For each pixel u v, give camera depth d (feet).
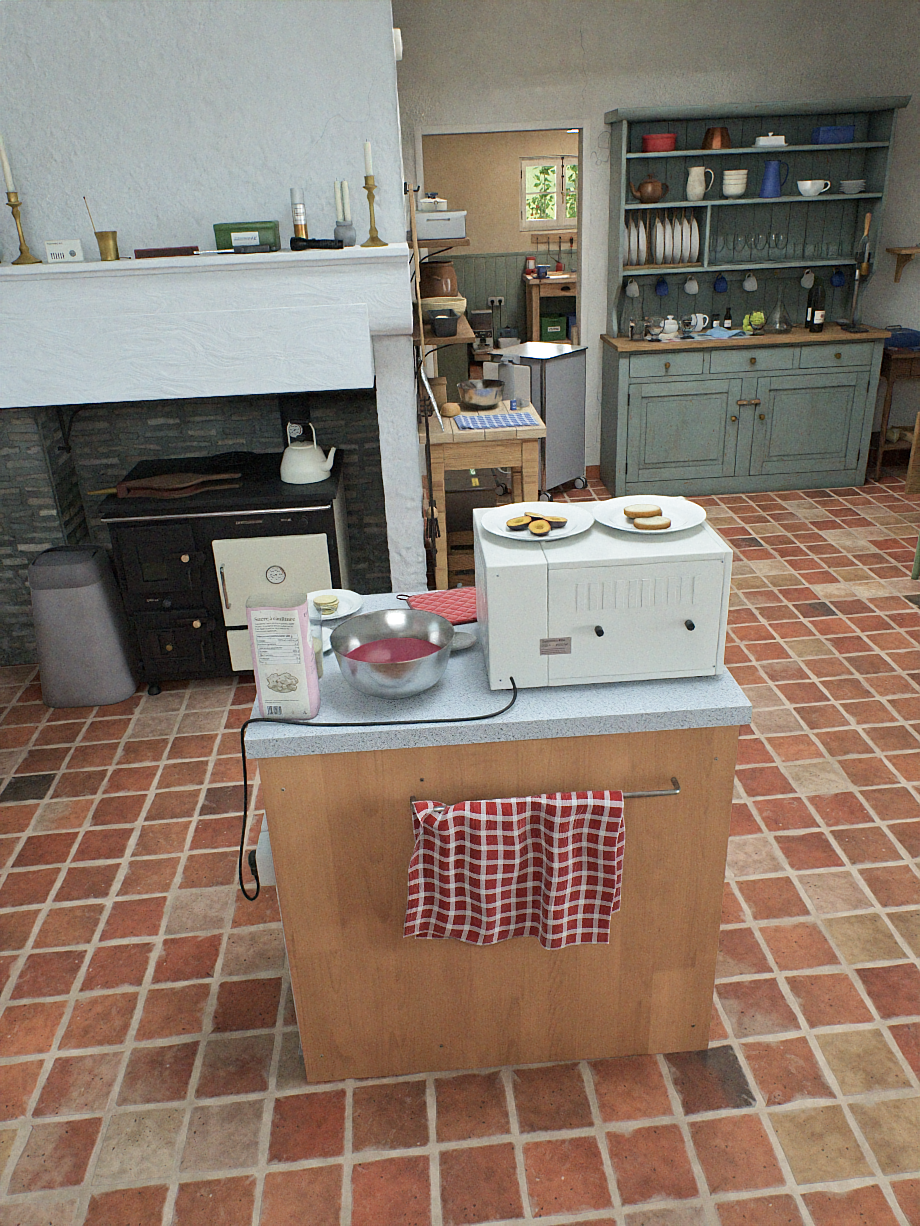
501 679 5.823
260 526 11.270
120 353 10.106
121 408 12.698
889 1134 6.252
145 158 9.957
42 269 9.581
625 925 6.364
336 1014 6.542
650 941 6.438
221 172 10.064
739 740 10.642
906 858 8.730
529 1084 6.714
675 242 17.412
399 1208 5.941
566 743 5.727
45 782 10.467
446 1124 6.457
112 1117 6.616
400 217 10.342
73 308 9.928
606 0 16.496
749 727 10.885
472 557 13.857
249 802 9.959
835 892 8.357
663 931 6.408
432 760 5.719
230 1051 7.080
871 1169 6.041
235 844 9.328
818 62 17.104
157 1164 6.278
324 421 12.938
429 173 31.287
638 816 5.990
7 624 12.912
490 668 5.791
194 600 11.615
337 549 11.453
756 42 16.906
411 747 5.625
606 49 16.810
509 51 16.728
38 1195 6.124
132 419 12.763
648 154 16.600
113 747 11.076
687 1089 6.623
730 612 13.737
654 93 17.145
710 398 17.931
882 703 11.245
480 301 33.062
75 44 9.488
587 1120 6.441
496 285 32.871
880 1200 5.858
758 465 18.520
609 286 18.218
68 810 9.967
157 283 9.881
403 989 6.483
